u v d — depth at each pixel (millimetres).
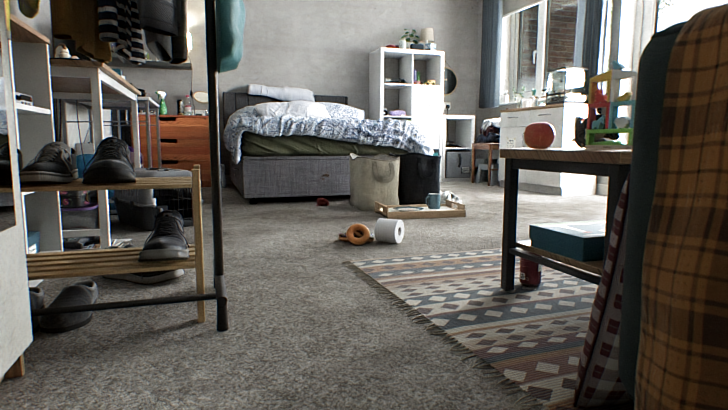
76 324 1176
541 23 5210
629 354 624
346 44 5571
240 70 5233
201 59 5096
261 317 1268
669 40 562
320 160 3636
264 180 3520
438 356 1041
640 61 602
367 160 3165
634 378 617
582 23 4278
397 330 1184
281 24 5315
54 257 1278
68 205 2206
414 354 1050
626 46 4069
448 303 1369
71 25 997
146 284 1544
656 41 580
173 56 1383
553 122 4226
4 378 936
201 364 999
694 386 517
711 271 503
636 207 606
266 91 5197
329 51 5518
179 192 2812
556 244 1307
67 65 1765
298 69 5430
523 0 5251
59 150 1214
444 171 5707
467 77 6114
